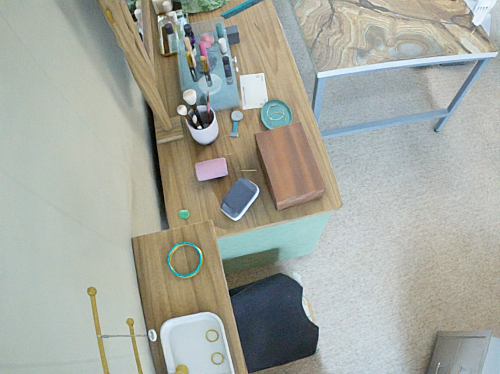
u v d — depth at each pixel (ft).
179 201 3.415
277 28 4.092
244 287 4.246
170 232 2.437
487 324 5.332
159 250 2.397
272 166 3.234
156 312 2.258
